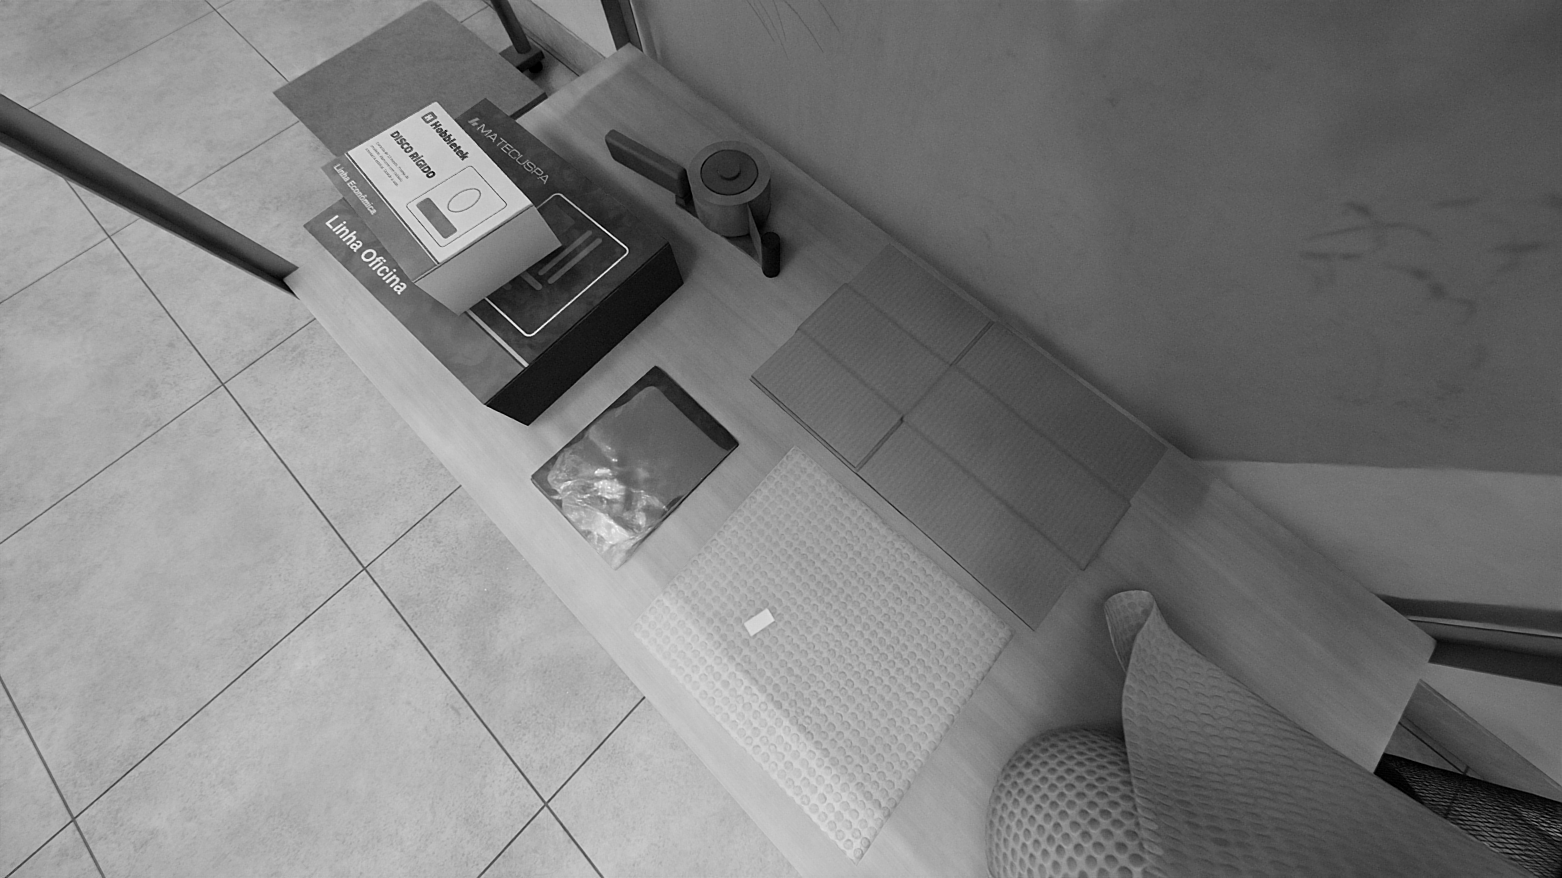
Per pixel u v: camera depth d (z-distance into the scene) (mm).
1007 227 433
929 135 421
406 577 568
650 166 500
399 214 376
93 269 695
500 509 433
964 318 484
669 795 504
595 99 581
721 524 430
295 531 584
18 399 635
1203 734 320
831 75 449
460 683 535
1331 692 390
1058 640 402
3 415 628
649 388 464
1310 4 222
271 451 614
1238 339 359
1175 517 432
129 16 852
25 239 710
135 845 490
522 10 802
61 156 350
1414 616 428
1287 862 214
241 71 812
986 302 526
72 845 490
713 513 433
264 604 559
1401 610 433
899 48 381
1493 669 366
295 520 588
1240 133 273
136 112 785
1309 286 303
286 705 528
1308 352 331
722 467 445
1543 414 268
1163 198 325
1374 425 335
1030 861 306
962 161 416
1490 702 438
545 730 521
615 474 438
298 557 575
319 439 619
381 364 476
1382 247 265
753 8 457
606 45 702
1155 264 362
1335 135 247
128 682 535
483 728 522
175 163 753
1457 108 214
